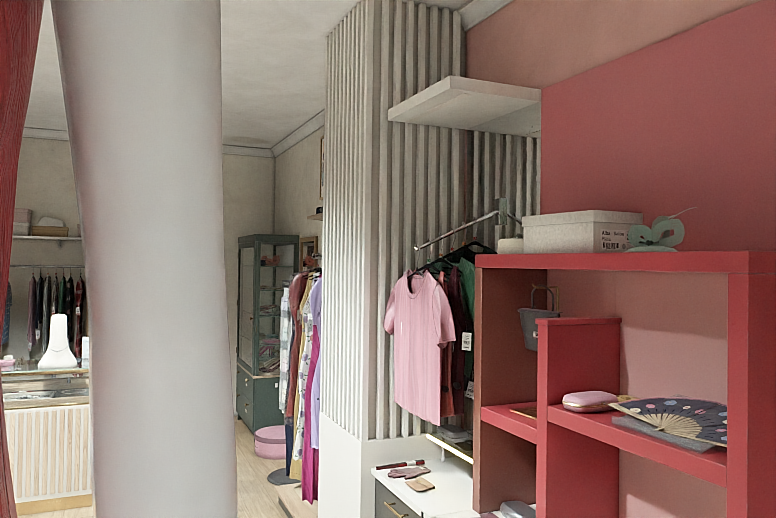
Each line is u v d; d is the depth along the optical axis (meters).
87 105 0.270
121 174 0.270
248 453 5.366
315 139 5.446
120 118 0.268
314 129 5.438
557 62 2.419
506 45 2.744
